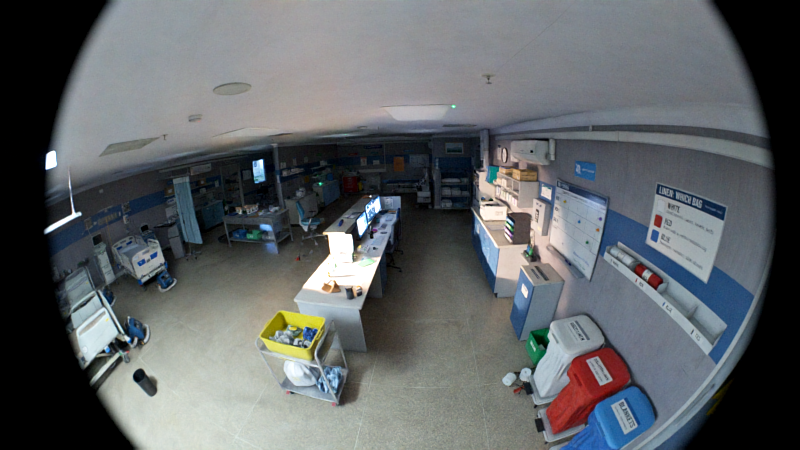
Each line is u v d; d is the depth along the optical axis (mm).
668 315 705
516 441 1170
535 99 1451
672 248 780
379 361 2299
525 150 2842
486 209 4112
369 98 1585
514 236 3108
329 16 444
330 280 2658
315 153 8820
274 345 1459
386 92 1427
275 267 4361
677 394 340
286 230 6563
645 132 968
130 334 1255
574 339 1331
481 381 1941
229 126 1782
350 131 4787
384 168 11282
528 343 2236
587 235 1786
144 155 1737
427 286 3826
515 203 3071
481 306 3209
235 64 575
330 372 1838
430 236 5987
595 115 1507
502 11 424
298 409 1537
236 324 2566
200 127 1430
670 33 196
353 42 631
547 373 1476
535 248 3003
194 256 4296
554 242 2440
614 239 1407
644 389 652
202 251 4786
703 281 477
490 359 2225
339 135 5850
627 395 674
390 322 2976
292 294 3504
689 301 555
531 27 477
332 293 2426
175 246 4108
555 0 317
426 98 1671
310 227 5676
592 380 923
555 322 1570
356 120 2909
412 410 1664
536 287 2190
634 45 355
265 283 3743
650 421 380
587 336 1316
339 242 3318
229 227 6785
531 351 2126
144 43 189
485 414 1536
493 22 491
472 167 7749
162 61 317
